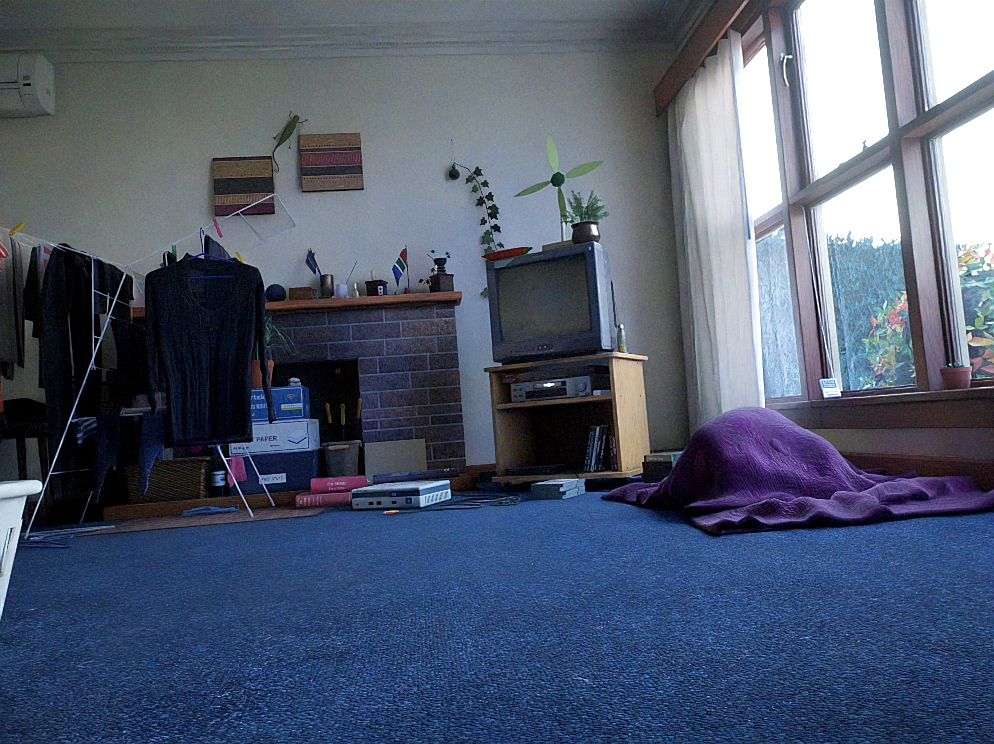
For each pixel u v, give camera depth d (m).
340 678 0.911
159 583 1.661
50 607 1.486
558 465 3.201
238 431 2.897
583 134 4.178
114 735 0.783
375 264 3.999
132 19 3.727
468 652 0.976
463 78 4.128
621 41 4.218
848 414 2.784
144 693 0.911
